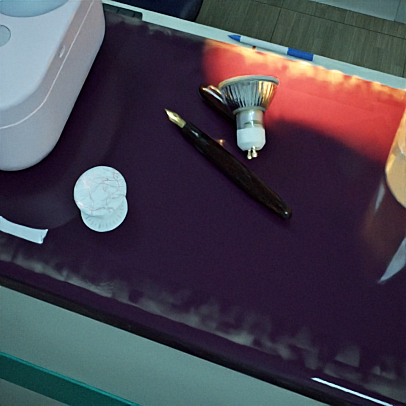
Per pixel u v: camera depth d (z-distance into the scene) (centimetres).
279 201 46.9
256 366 42.6
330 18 212.1
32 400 95.0
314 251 46.4
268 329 43.4
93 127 52.1
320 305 44.3
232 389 59.1
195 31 102.4
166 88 54.1
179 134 51.7
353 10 213.8
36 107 44.3
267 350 42.7
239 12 213.5
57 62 45.6
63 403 89.1
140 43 56.7
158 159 50.5
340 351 42.7
